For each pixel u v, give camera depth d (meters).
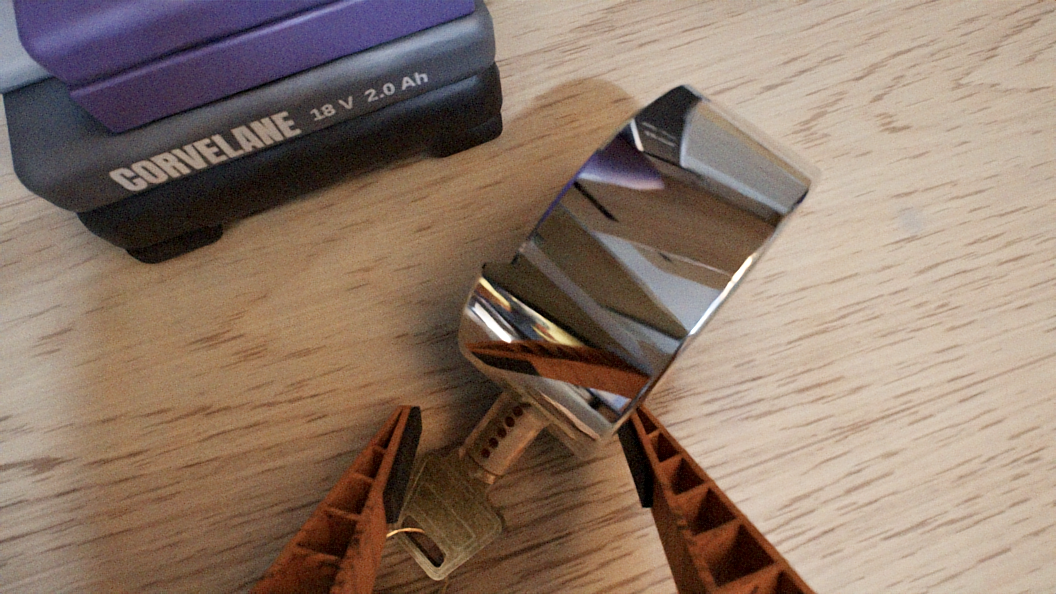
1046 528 0.137
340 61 0.126
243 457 0.144
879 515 0.138
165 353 0.152
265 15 0.108
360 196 0.166
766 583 0.077
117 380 0.150
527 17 0.186
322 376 0.150
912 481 0.140
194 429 0.146
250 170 0.142
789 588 0.076
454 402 0.148
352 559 0.082
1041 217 0.162
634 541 0.137
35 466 0.144
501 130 0.168
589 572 0.135
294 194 0.156
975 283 0.156
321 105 0.131
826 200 0.164
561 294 0.087
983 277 0.156
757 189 0.085
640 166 0.086
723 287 0.080
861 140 0.170
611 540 0.137
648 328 0.083
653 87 0.177
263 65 0.118
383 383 0.149
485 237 0.162
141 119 0.118
